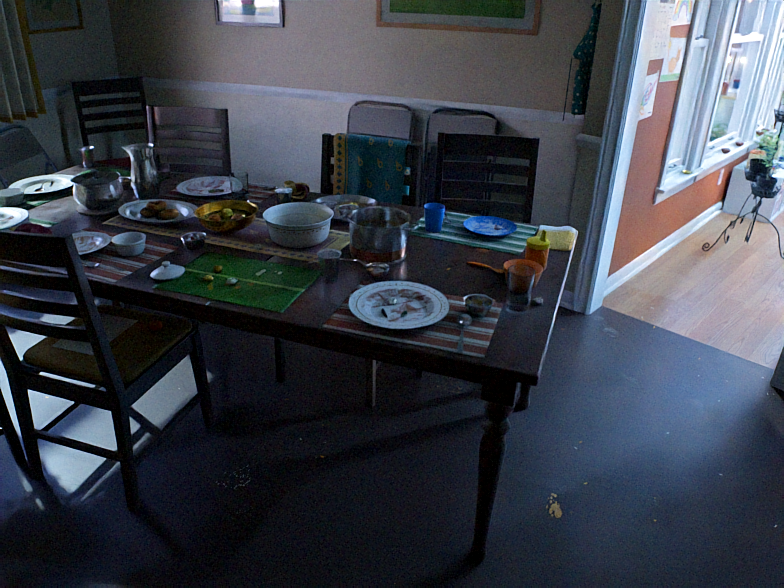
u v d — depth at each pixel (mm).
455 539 1908
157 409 2440
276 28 3800
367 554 1849
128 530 1897
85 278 1600
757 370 2795
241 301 1671
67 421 2354
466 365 1446
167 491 2051
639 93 2785
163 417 2397
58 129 3957
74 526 1900
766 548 1884
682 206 4075
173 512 1970
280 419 2409
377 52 3650
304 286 1760
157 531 1898
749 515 2008
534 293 1762
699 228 4461
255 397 2531
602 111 2833
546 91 3417
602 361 2838
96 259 1893
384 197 2561
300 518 1967
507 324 1599
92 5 4014
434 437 2338
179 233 2099
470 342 1512
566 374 2736
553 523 1972
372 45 3642
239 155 4299
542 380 2691
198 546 1854
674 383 2690
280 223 2109
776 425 2436
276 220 2092
